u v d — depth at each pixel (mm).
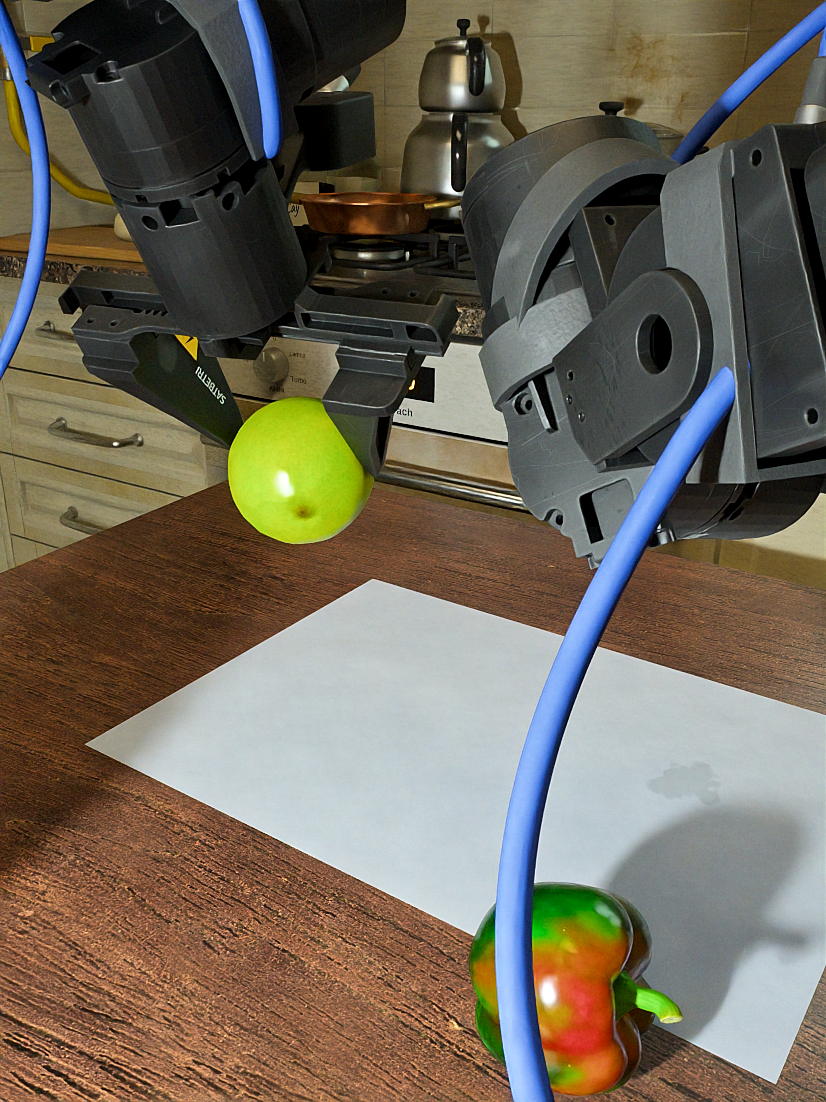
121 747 632
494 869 533
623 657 741
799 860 542
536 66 1608
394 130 1769
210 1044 433
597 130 290
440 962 475
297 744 636
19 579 854
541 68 1605
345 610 806
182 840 553
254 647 750
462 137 1409
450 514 999
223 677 710
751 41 1442
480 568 883
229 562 890
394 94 1748
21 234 1567
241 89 326
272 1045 433
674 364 220
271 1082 416
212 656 738
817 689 703
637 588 849
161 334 438
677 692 697
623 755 629
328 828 563
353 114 416
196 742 637
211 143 334
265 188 361
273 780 602
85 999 454
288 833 558
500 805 582
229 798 586
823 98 329
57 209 1719
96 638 761
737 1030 441
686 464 208
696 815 576
